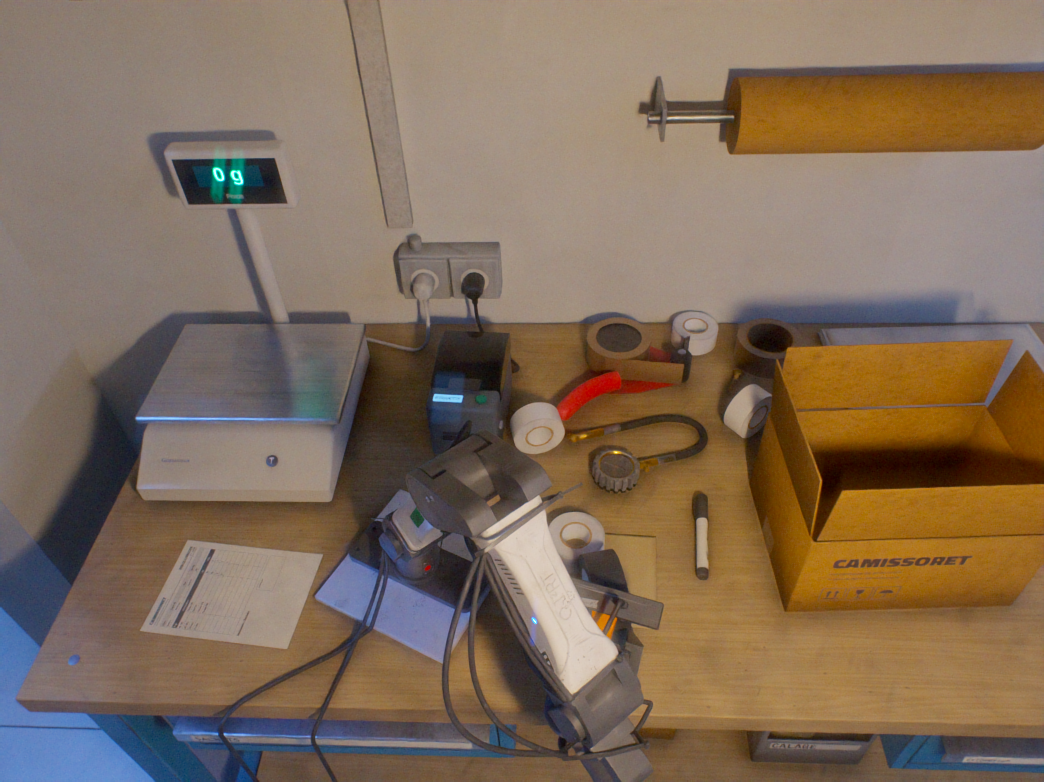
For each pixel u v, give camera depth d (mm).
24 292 1450
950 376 1043
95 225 1387
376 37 1116
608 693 731
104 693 998
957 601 1028
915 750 1079
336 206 1340
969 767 1113
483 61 1156
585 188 1297
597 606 890
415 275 1366
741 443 1258
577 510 1175
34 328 1478
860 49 1122
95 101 1224
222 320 1532
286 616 1066
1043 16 1081
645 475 1218
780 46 1123
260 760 1598
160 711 1005
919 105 1048
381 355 1441
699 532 1121
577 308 1476
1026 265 1368
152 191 1334
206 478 1183
